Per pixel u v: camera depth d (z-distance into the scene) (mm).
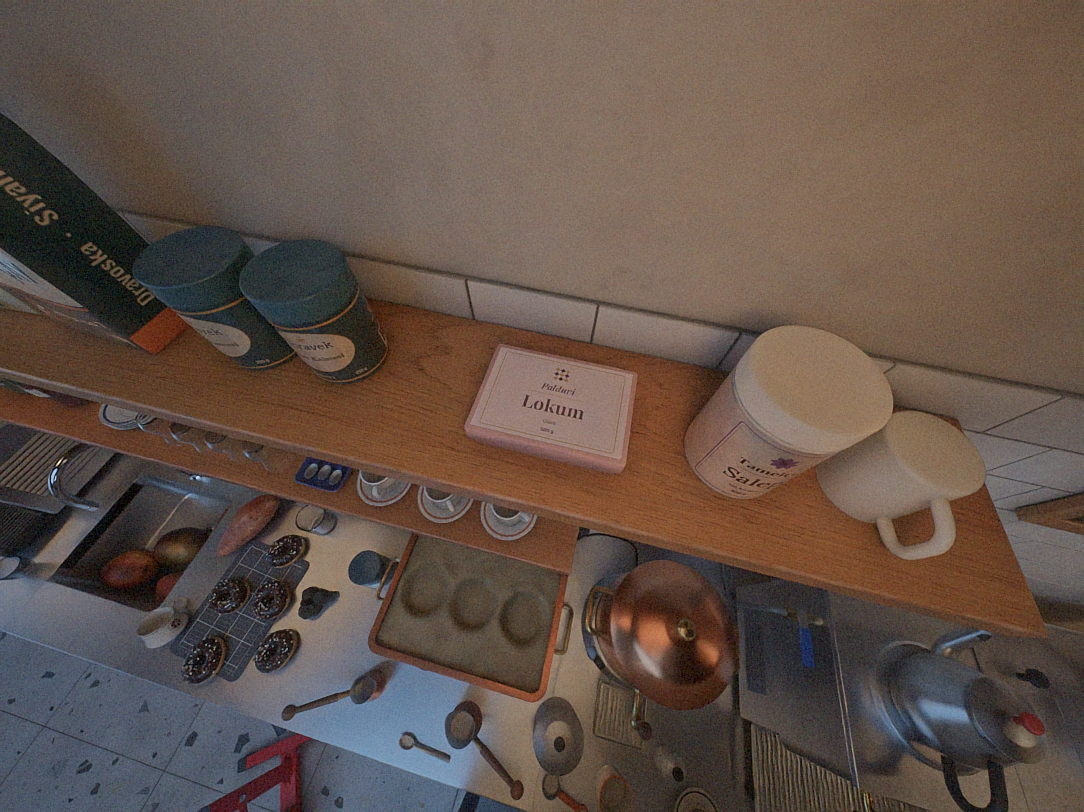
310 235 401
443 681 917
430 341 416
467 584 948
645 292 357
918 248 266
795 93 213
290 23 244
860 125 218
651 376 399
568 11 208
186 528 1191
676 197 277
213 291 305
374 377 387
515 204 313
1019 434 383
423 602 929
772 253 295
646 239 311
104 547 1124
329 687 904
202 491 1211
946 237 256
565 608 913
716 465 305
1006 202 232
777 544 309
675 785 774
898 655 632
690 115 234
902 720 586
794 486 337
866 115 214
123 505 1149
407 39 236
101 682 1591
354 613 989
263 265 306
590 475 336
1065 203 225
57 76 316
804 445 232
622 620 650
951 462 266
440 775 827
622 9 202
